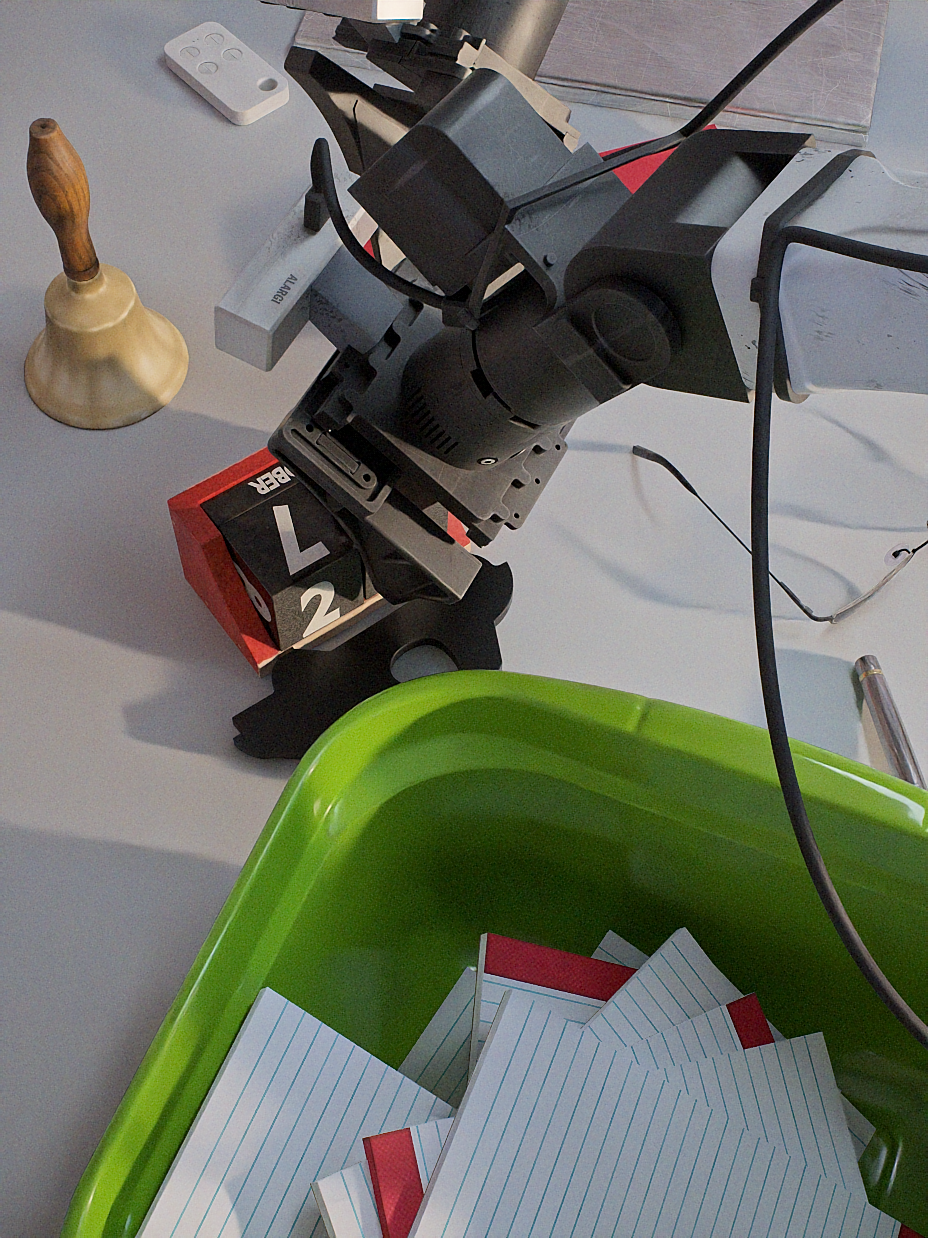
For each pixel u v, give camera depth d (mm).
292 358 910
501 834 698
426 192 614
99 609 827
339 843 643
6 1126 696
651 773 642
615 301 564
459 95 603
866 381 542
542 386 643
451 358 674
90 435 883
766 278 522
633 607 829
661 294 560
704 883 672
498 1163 585
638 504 861
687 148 587
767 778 623
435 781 658
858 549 847
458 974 727
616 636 820
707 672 810
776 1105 649
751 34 1023
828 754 631
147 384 884
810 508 860
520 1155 590
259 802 773
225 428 885
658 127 1003
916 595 833
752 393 571
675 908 696
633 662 812
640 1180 607
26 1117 698
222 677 808
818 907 653
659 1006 654
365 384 705
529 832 693
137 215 965
